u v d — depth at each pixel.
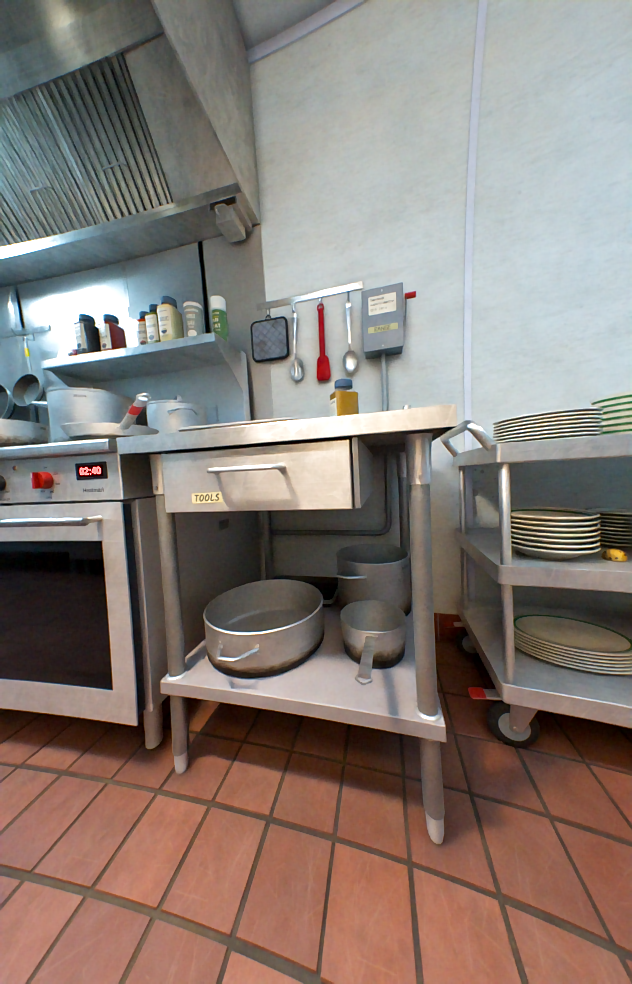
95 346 1.373
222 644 0.759
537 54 1.095
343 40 1.237
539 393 1.146
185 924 0.557
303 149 1.300
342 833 0.650
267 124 1.330
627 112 1.048
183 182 1.286
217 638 0.767
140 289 1.551
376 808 0.690
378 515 1.333
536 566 0.791
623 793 0.728
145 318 1.286
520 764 0.779
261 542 1.491
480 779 0.745
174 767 0.811
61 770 0.840
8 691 0.865
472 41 1.136
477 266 1.167
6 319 1.786
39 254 1.532
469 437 1.213
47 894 0.616
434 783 0.616
